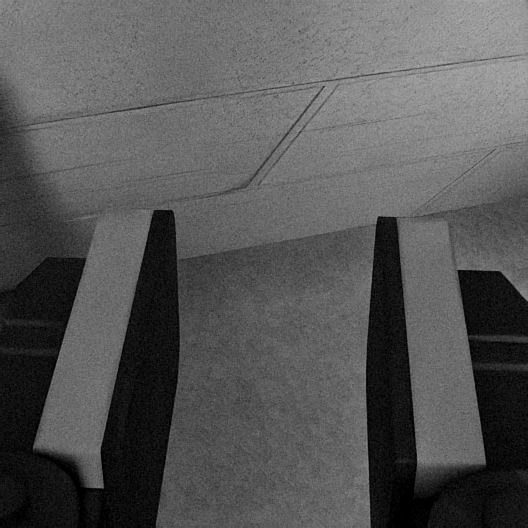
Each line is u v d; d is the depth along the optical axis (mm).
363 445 1049
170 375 121
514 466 93
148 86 609
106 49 548
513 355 104
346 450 1045
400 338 100
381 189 970
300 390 1048
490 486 84
